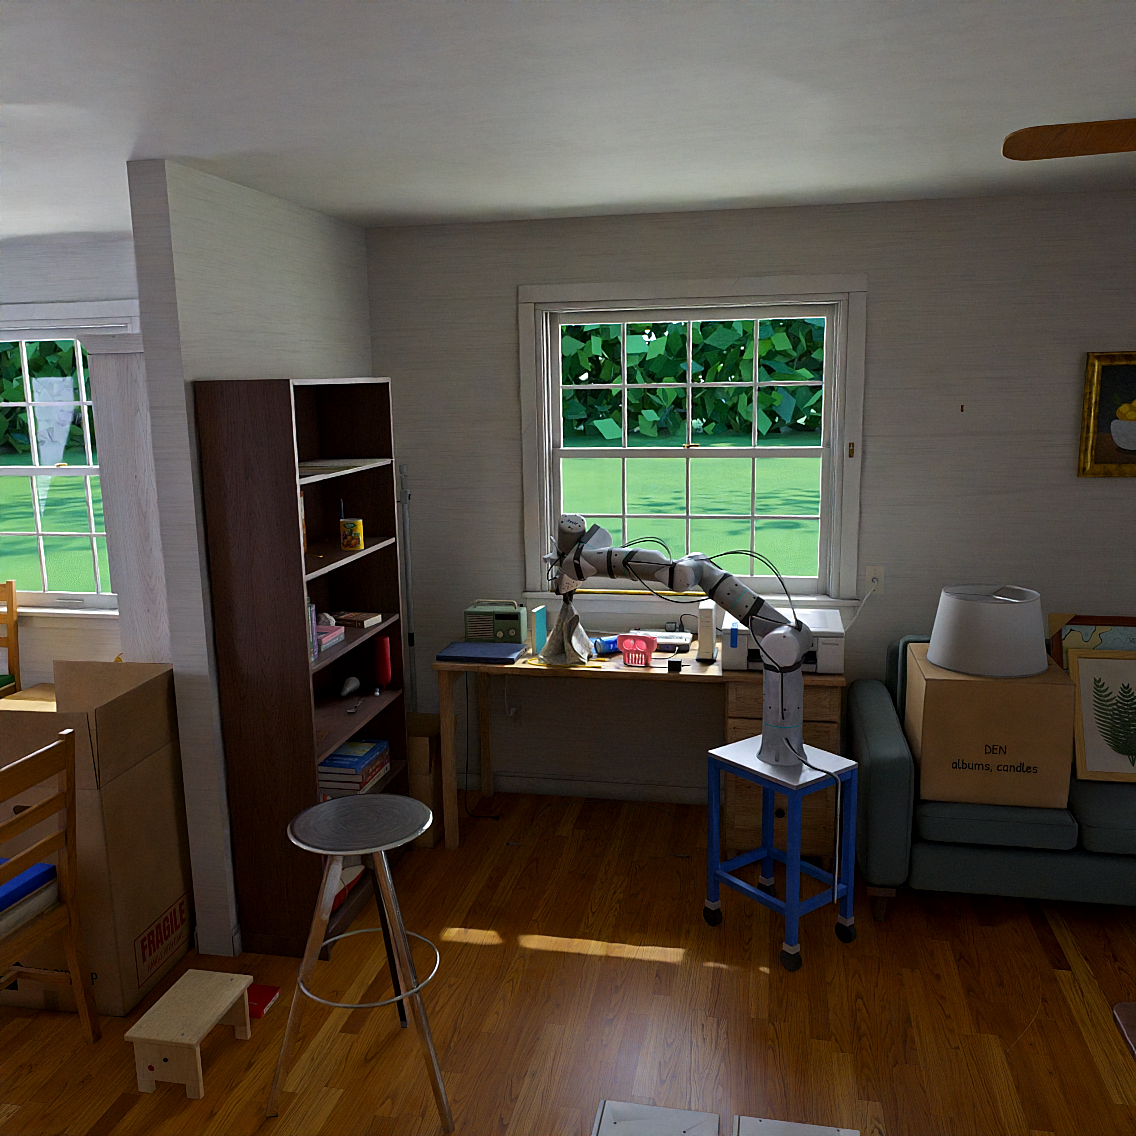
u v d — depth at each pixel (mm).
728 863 3464
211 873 3288
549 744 4533
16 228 4106
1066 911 3510
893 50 2026
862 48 2009
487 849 4053
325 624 3544
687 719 4384
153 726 3138
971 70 2173
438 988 3138
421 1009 2527
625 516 4336
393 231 4249
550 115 2481
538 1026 2945
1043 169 3285
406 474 4434
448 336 4284
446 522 4438
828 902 3246
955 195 3750
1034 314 3821
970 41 1979
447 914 3569
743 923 3474
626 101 2367
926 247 3852
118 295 4551
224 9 1732
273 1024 2978
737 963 3240
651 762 4453
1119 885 3244
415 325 4304
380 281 4299
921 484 4014
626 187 3461
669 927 3457
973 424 3934
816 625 3726
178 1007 2768
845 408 4002
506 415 4297
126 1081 2747
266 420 2993
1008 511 3967
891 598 4118
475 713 4577
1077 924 3427
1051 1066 2736
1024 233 3777
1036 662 3332
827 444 4142
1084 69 2181
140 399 3249
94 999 2912
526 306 4178
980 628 3324
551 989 3121
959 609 3373
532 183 3356
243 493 3051
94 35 1849
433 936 3430
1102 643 3665
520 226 4141
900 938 3364
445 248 4218
